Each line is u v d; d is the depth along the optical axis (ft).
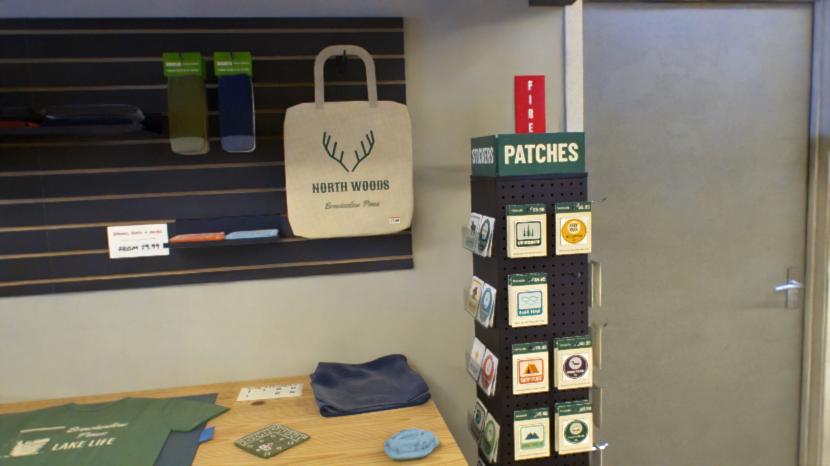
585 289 5.227
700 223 7.271
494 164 5.022
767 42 7.171
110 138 5.767
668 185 7.147
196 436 4.971
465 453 6.791
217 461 4.561
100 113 5.054
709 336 7.453
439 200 6.437
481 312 5.374
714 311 7.428
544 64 6.475
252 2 5.913
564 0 6.256
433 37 6.246
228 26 5.841
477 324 5.804
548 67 6.486
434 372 6.629
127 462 4.541
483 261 5.478
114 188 5.820
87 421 5.320
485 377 5.397
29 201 5.743
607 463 7.398
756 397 7.660
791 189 7.432
